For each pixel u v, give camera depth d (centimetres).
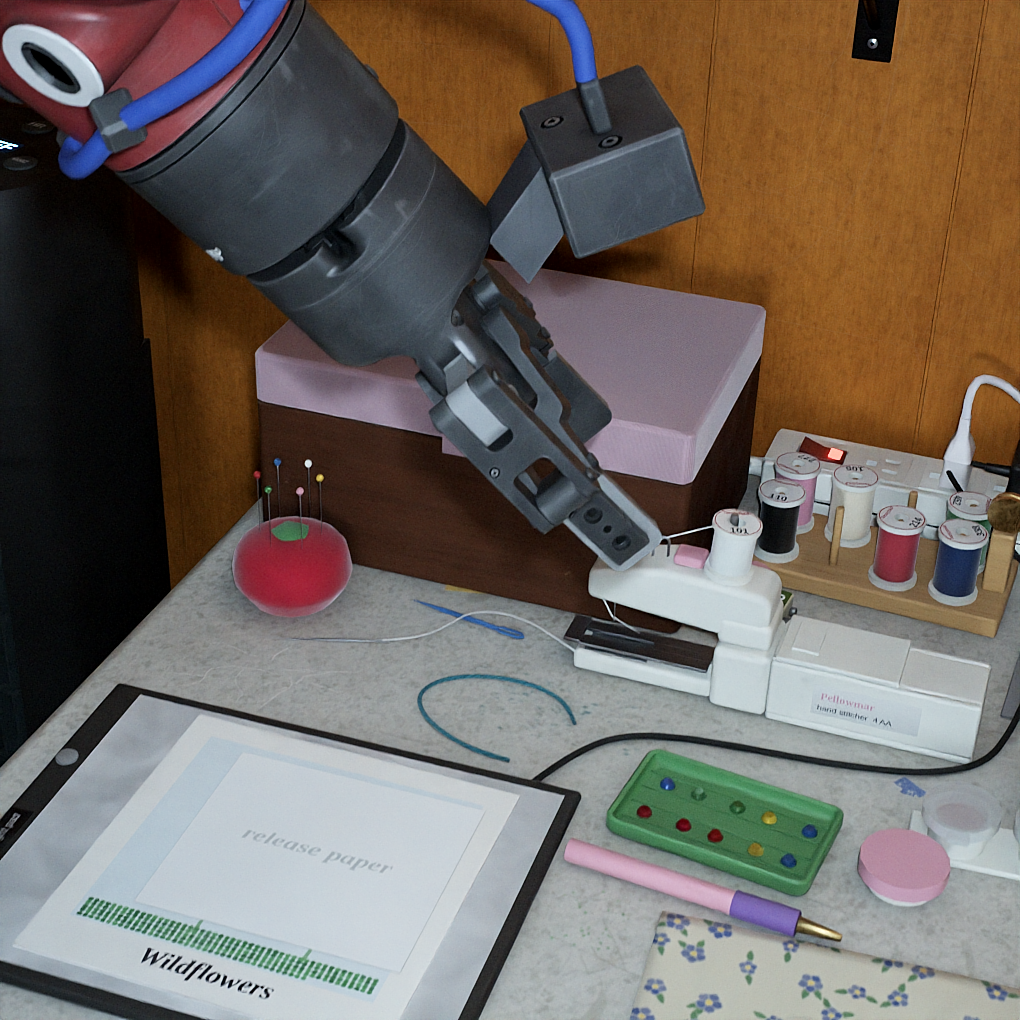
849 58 104.9
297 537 100.5
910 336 111.9
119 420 115.2
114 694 93.9
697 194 60.4
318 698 95.1
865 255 110.4
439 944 79.3
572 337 103.3
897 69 104.3
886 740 92.8
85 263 108.3
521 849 84.8
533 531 100.2
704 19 106.8
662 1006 77.5
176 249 128.1
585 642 97.4
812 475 105.8
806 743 93.0
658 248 115.0
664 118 60.1
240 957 78.3
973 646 100.6
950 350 111.4
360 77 58.9
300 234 58.3
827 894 83.7
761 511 104.5
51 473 111.5
